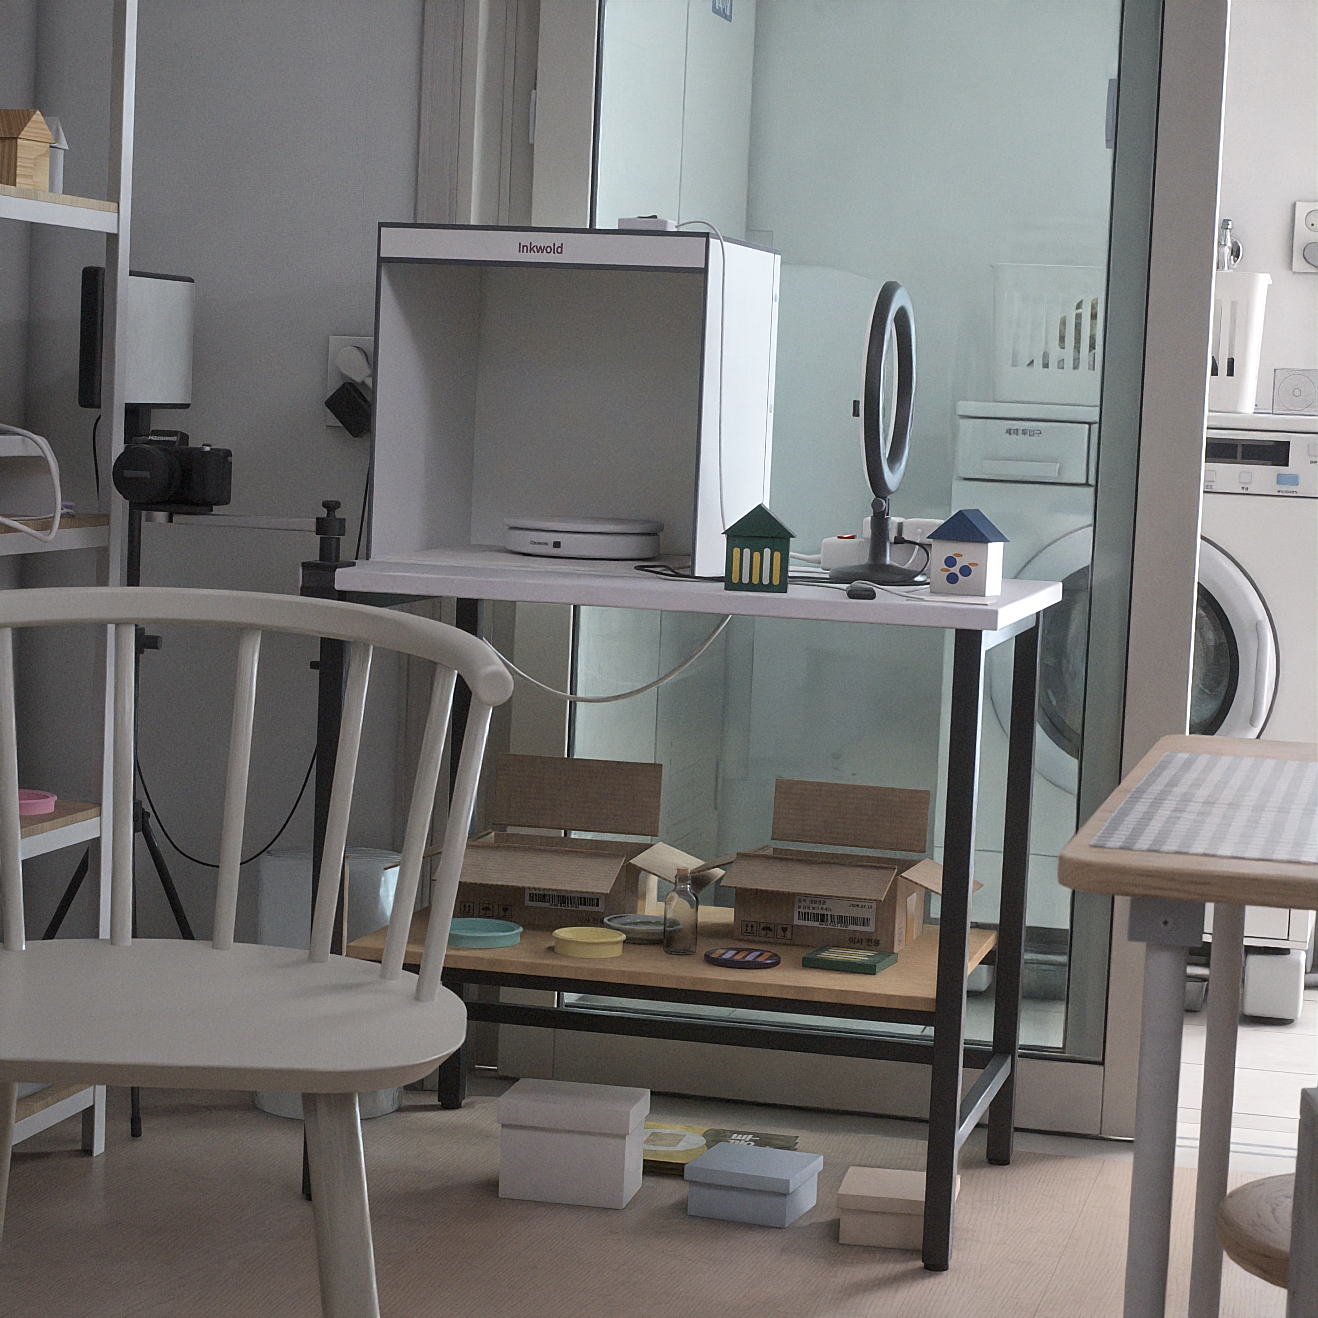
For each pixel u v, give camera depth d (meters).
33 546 3.489
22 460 3.584
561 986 3.553
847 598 3.384
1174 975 1.686
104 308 3.693
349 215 4.116
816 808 3.872
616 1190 3.623
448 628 2.467
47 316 4.233
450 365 3.930
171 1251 3.366
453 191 4.071
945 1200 3.411
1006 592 3.616
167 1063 2.134
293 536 4.170
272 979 2.443
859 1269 3.417
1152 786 1.977
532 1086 3.708
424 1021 2.310
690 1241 3.500
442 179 4.071
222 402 4.180
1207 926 4.877
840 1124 4.084
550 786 3.967
